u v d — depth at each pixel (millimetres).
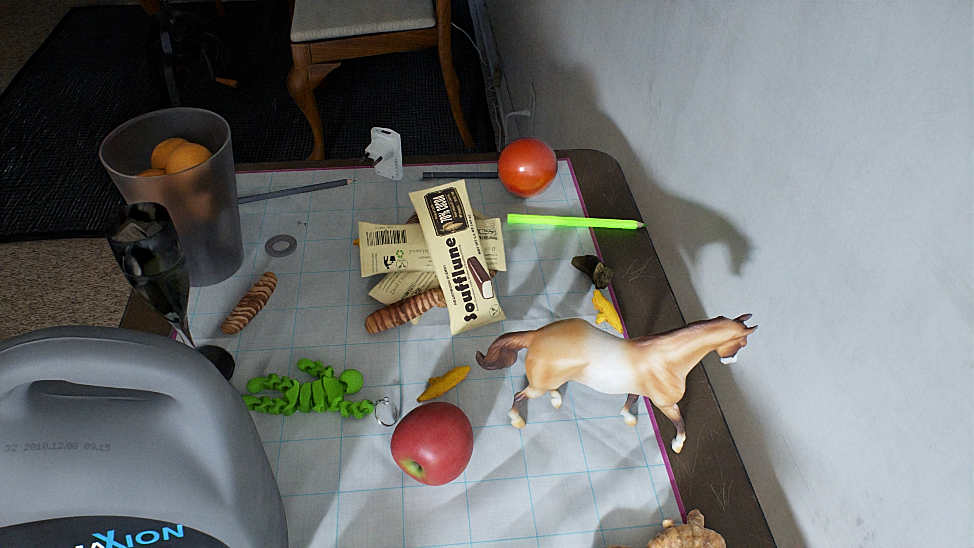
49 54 2648
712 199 768
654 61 926
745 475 607
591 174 929
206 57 2123
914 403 458
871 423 506
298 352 692
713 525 572
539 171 824
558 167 936
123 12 2938
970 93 396
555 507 580
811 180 570
